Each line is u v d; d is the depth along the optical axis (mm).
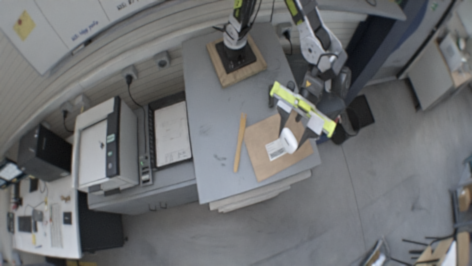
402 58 1603
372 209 1501
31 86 584
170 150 977
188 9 737
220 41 755
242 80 713
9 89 459
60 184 899
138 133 1018
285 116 441
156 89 1125
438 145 1654
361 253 1382
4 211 701
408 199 1484
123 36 718
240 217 1551
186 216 1558
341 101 964
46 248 746
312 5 335
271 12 834
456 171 1480
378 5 550
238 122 661
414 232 1351
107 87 934
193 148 636
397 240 1363
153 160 943
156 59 866
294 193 1597
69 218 822
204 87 708
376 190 1556
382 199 1521
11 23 254
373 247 1361
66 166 850
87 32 586
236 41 605
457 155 1563
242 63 698
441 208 1362
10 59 361
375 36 956
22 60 434
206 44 752
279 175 603
